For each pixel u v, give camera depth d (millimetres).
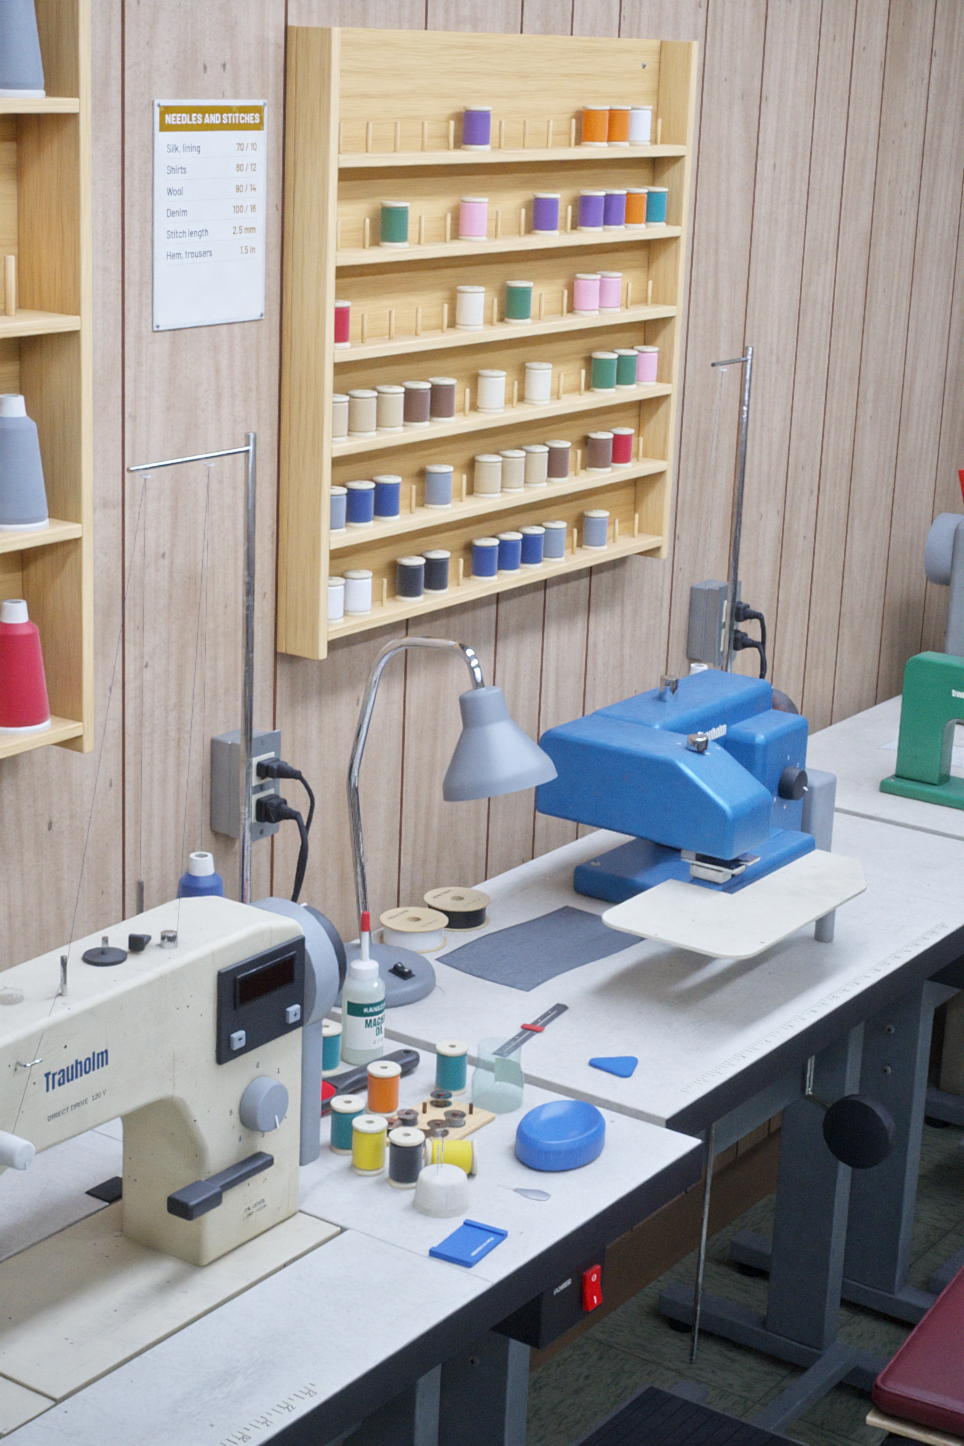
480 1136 2205
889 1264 3381
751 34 3081
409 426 2567
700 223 3064
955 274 3730
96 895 2352
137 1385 1781
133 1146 1969
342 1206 2064
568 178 2776
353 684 2635
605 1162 2164
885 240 3508
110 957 1842
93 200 2173
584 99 2772
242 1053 1928
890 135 3458
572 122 2719
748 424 3057
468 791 2345
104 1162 2125
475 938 2684
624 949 2670
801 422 3396
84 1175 2100
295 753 2573
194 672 2411
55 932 2313
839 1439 3122
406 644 2417
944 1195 3798
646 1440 2885
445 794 2376
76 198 2040
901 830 3114
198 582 2390
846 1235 3412
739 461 3066
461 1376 2568
